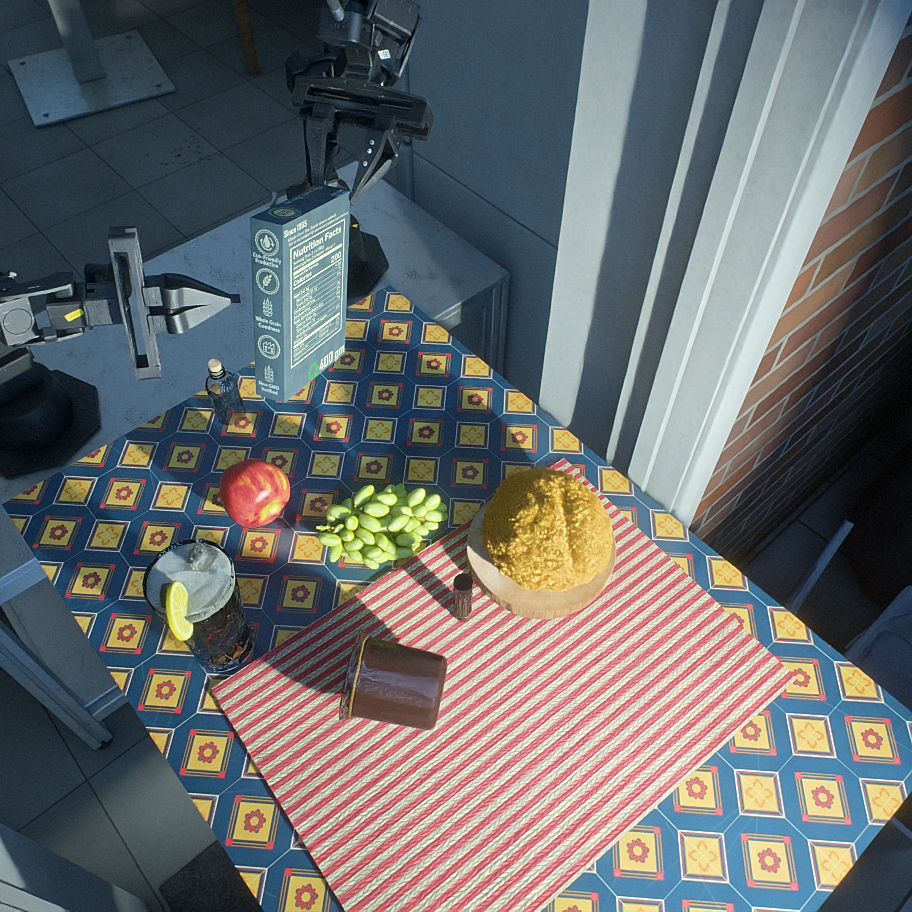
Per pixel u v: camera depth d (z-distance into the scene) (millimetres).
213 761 825
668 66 782
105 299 801
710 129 748
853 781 810
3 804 1565
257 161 2813
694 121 756
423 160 1656
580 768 815
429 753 824
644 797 798
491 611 917
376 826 784
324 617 914
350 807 794
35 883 977
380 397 1112
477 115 1450
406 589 934
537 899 746
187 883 1480
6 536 1199
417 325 1194
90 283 836
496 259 1646
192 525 991
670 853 772
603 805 794
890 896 1465
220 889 1474
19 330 792
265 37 3325
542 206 1449
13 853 975
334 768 816
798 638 900
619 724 841
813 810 794
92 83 3096
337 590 938
